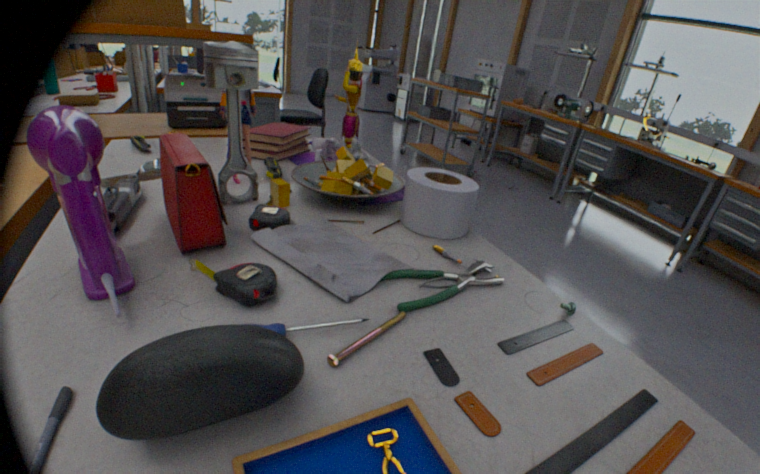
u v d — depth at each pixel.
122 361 0.219
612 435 0.372
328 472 0.276
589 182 3.961
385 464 0.286
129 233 0.508
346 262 0.566
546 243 2.852
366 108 7.274
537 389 0.415
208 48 0.490
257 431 0.297
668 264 3.060
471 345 0.460
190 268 0.454
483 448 0.334
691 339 2.047
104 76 1.468
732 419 1.499
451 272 0.610
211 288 0.444
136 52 1.354
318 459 0.283
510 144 5.469
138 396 0.210
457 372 0.414
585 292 2.274
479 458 0.323
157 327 0.366
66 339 0.316
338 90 8.669
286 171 0.886
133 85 1.421
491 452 0.331
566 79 4.408
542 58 4.641
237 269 0.446
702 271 3.157
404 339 0.443
